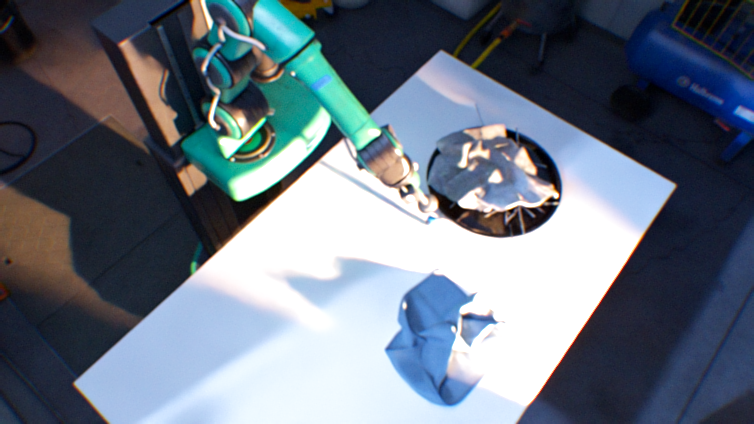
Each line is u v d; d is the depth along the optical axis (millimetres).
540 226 1293
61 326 2004
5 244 2173
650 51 2242
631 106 2442
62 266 2125
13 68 2648
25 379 1895
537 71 2630
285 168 1255
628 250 1281
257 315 1195
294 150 1241
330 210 1331
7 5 2477
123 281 2096
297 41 834
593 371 1932
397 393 1114
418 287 1228
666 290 2089
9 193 2293
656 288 2093
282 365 1141
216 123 1115
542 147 1412
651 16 2259
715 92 2166
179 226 2218
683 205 2281
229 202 1532
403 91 1528
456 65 1580
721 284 2103
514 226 1311
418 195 1039
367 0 2887
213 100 1085
